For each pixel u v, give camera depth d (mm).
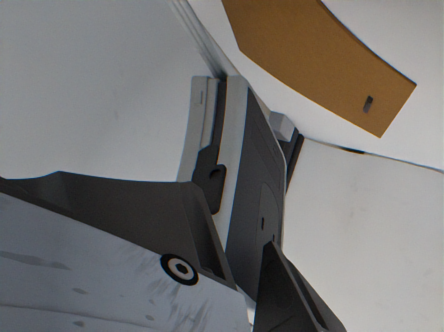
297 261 523
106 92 325
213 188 127
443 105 318
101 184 70
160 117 350
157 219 75
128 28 333
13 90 301
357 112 380
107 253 55
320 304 140
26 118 304
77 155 318
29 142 305
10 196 52
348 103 368
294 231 525
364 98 348
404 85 305
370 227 486
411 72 291
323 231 515
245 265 133
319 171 519
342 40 286
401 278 477
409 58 278
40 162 309
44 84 307
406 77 298
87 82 318
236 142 145
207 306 67
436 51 263
